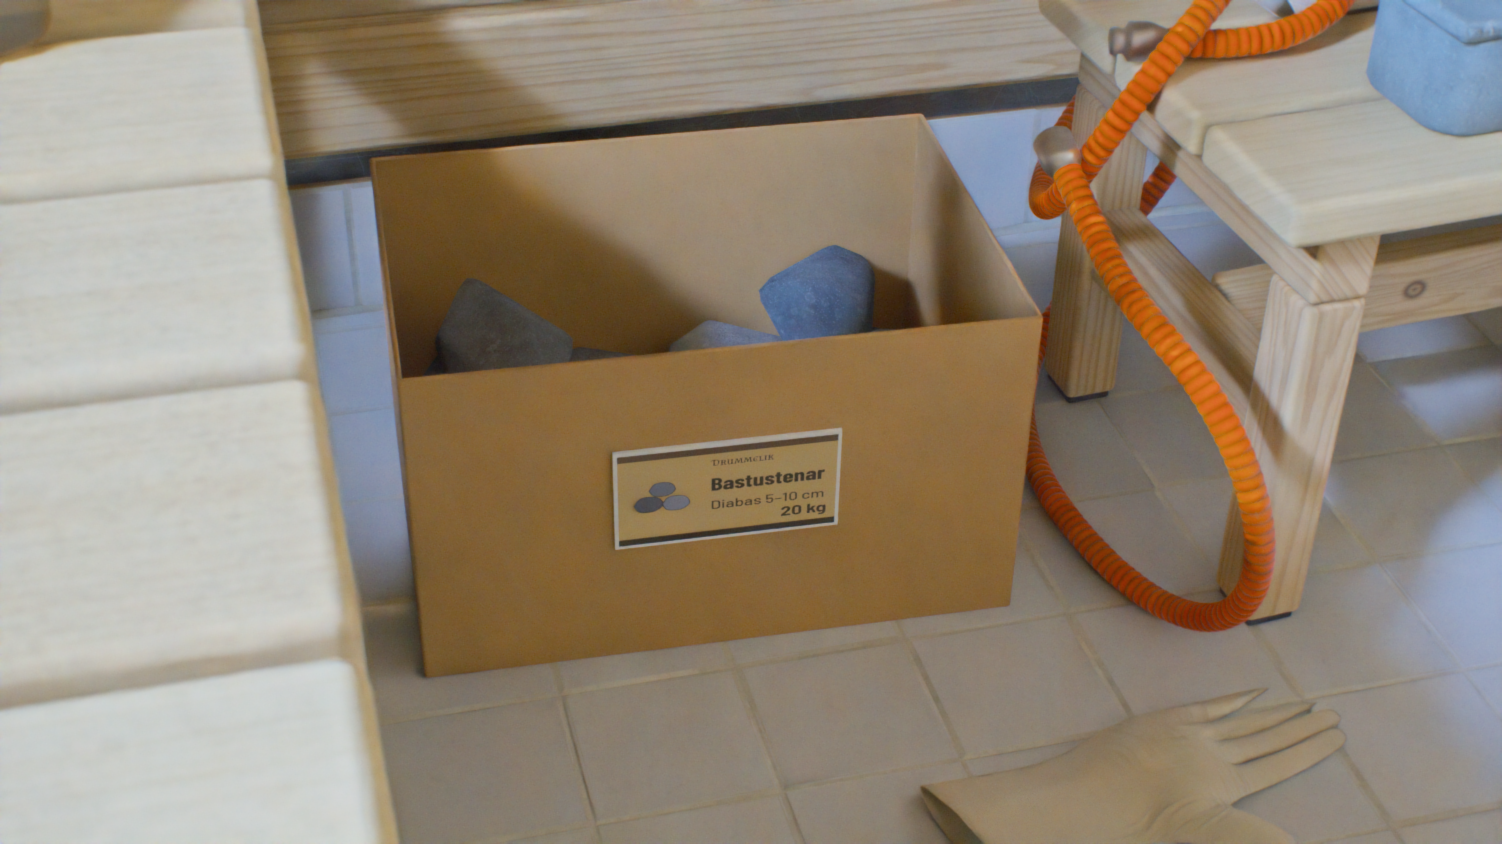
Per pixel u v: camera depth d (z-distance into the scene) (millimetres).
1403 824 1089
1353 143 1086
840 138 1299
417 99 1400
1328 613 1226
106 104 575
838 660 1186
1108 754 1099
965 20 1472
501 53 1397
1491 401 1409
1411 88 1099
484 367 1211
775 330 1370
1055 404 1398
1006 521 1188
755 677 1173
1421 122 1098
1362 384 1422
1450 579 1253
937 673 1178
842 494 1152
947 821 1080
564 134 1450
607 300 1331
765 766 1116
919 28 1467
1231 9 1221
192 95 581
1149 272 1256
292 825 357
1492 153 1079
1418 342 1467
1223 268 1545
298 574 412
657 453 1108
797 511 1149
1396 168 1064
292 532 423
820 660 1185
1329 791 1107
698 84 1447
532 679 1168
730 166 1294
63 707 381
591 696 1158
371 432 1359
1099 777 1086
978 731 1140
